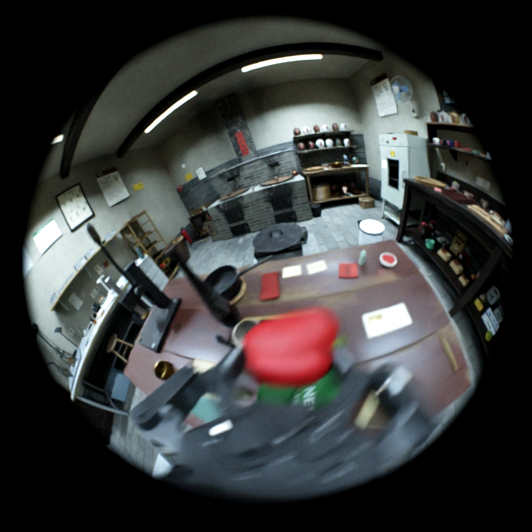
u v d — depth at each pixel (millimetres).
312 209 2371
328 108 1598
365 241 1166
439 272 802
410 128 692
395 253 385
